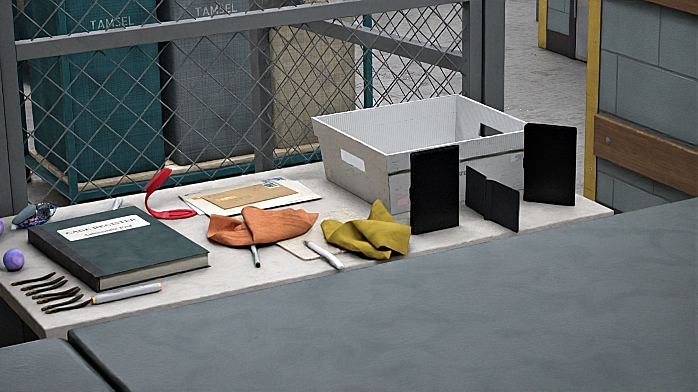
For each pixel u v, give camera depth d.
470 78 3.591
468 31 3.561
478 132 3.343
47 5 5.534
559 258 0.787
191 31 3.246
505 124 3.258
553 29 7.727
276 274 2.802
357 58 7.701
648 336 0.697
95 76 5.510
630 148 5.135
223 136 5.796
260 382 0.660
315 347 0.692
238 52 5.731
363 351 0.687
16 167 3.148
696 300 0.734
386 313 0.726
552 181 3.109
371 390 0.651
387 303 0.737
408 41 3.900
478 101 3.617
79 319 2.629
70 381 0.664
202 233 3.004
